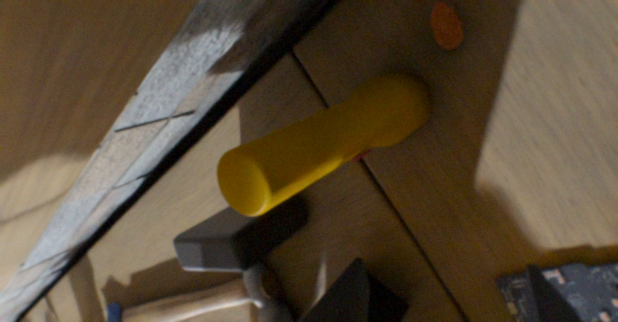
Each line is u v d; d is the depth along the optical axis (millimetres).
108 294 614
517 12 214
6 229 232
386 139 222
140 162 407
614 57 197
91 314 681
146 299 547
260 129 342
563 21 204
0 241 246
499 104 233
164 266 495
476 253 267
